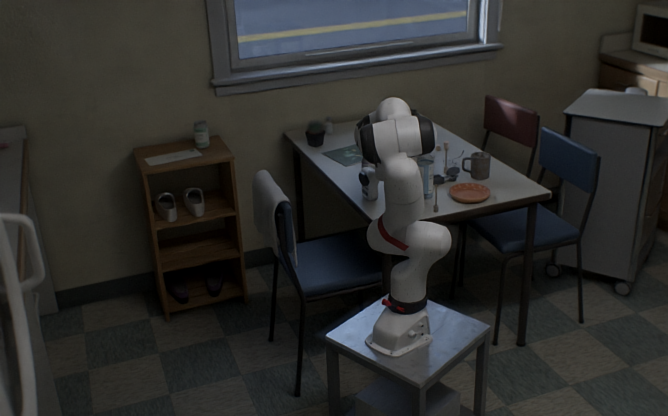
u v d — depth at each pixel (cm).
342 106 370.4
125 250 357.5
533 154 356.4
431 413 231.0
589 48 413.0
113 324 342.5
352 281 279.5
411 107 385.4
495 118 372.7
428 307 240.9
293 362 310.2
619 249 339.9
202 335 331.3
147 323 342.1
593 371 296.8
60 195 335.3
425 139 194.1
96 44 315.7
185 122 343.6
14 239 226.8
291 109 360.8
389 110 201.6
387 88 375.8
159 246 353.2
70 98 320.4
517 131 359.7
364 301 352.2
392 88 376.9
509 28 388.7
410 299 217.9
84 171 335.1
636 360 302.2
